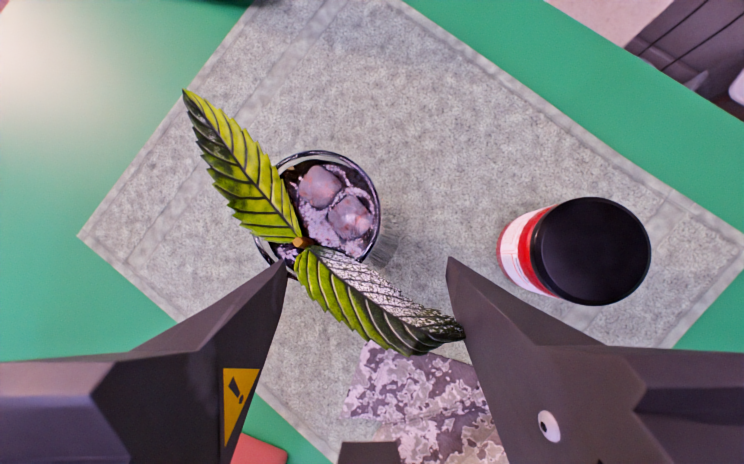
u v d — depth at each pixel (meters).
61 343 0.305
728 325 0.244
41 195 0.317
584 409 0.059
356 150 0.280
